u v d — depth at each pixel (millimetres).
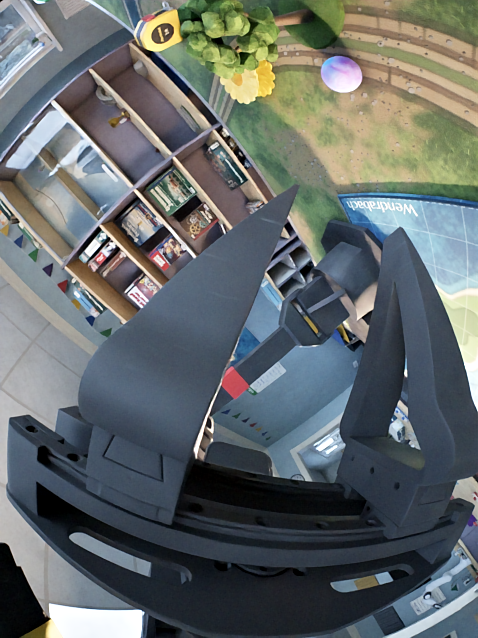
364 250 314
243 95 206
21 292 1522
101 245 1460
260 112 256
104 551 744
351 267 318
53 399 1302
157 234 1802
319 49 101
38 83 663
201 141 1379
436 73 52
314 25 74
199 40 69
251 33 65
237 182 1505
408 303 54
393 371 66
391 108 112
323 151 236
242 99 216
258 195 1612
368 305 332
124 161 1419
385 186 197
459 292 189
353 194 253
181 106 1188
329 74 103
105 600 439
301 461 3383
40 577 305
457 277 181
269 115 249
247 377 368
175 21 125
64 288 1704
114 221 1630
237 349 2622
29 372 1228
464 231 137
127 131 1296
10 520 438
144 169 1507
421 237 199
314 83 146
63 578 400
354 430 69
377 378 67
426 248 203
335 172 252
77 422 55
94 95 1011
